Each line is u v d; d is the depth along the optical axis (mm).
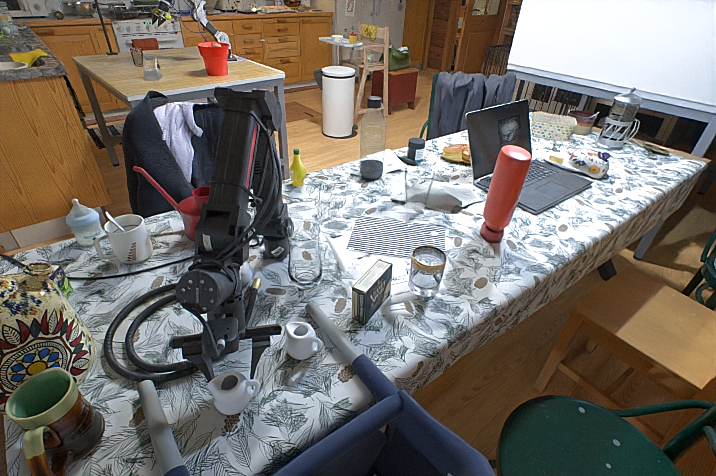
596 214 1179
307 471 521
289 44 4605
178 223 1053
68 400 506
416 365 709
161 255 937
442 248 1004
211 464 549
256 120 632
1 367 503
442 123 2217
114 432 583
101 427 574
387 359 707
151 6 3703
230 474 538
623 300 1303
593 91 2127
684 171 1470
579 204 1231
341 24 4838
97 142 3367
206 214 576
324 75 3406
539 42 2240
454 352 811
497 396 1489
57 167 2060
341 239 1021
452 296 857
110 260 914
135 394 636
